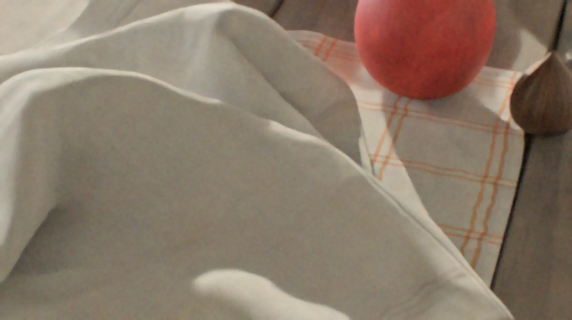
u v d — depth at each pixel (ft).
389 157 2.177
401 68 2.256
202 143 1.971
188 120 1.980
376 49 2.263
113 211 1.955
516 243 2.004
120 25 2.349
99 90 1.972
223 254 1.842
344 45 2.493
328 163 1.906
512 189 2.124
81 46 2.217
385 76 2.284
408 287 1.777
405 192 2.094
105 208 1.962
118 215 1.947
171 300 1.772
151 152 1.982
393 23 2.233
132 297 1.791
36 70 2.015
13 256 1.786
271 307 1.707
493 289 1.910
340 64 2.430
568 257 1.983
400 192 2.093
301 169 1.922
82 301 1.797
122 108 1.984
